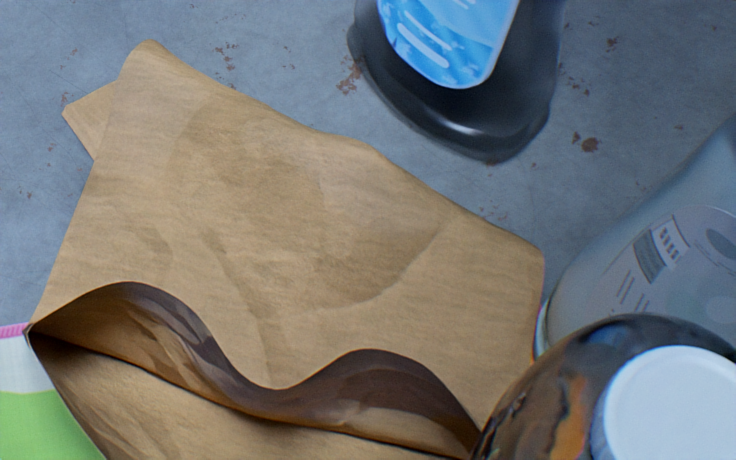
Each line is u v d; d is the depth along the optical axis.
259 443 0.545
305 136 0.556
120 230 0.573
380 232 0.545
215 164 0.566
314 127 0.607
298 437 0.546
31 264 0.584
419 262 0.546
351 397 0.521
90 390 0.543
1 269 0.584
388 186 0.546
